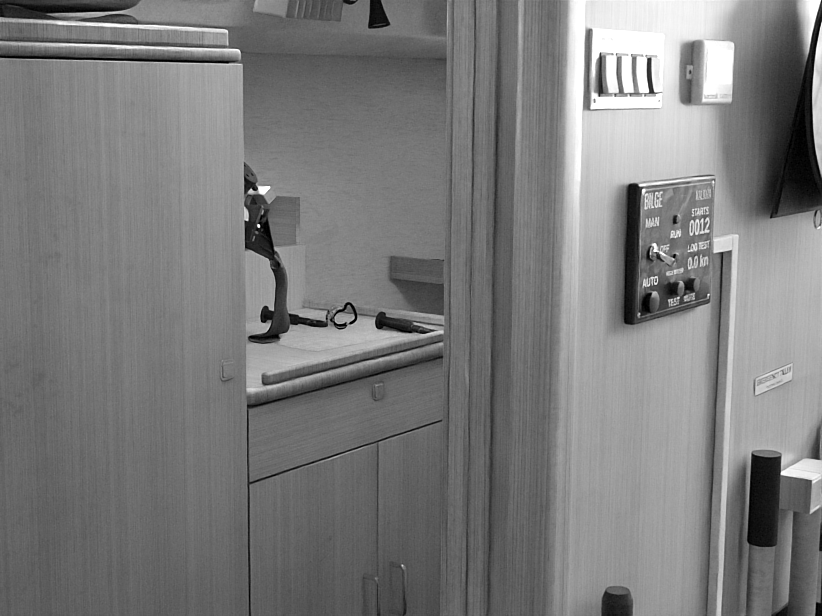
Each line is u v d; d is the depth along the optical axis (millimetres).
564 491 1253
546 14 1173
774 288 1650
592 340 1296
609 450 1346
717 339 1529
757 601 1640
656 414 1423
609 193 1293
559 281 1208
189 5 2747
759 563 1633
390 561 2661
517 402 1241
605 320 1312
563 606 1273
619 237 1318
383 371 2597
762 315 1628
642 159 1340
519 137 1205
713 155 1471
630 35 1286
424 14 3339
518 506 1254
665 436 1446
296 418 2391
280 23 2966
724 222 1512
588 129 1249
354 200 3568
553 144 1187
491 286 1248
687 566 1526
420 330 2761
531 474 1241
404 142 3764
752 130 1548
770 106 1583
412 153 3783
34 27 1866
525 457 1243
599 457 1331
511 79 1217
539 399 1226
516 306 1229
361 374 2512
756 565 1634
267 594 2377
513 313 1234
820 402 1821
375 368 2543
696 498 1527
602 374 1319
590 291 1283
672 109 1381
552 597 1256
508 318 1251
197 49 2112
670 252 1381
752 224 1576
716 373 1537
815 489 1693
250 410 2293
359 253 3564
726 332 1523
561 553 1260
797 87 1644
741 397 1602
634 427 1385
